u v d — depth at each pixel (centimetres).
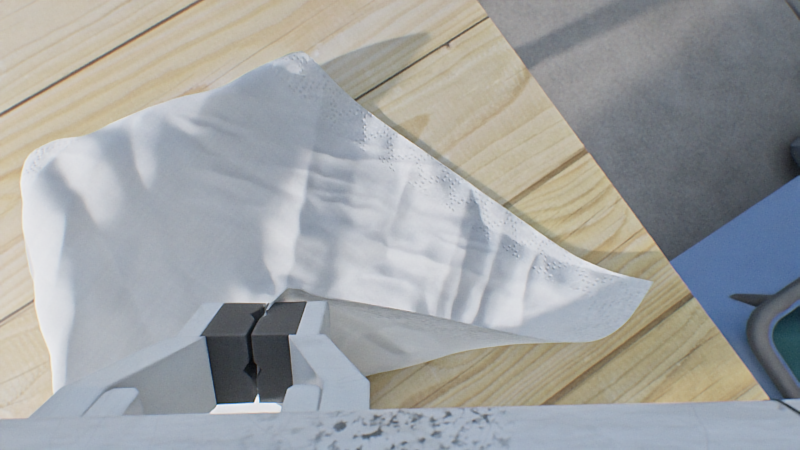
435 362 19.7
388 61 21.2
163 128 18.3
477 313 19.8
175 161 18.4
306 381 7.9
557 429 5.0
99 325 17.9
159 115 18.4
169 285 19.0
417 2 21.7
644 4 104.6
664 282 20.6
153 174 18.2
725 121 102.0
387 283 19.9
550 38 102.4
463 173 20.8
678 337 20.3
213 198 19.4
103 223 17.9
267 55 21.0
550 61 101.7
